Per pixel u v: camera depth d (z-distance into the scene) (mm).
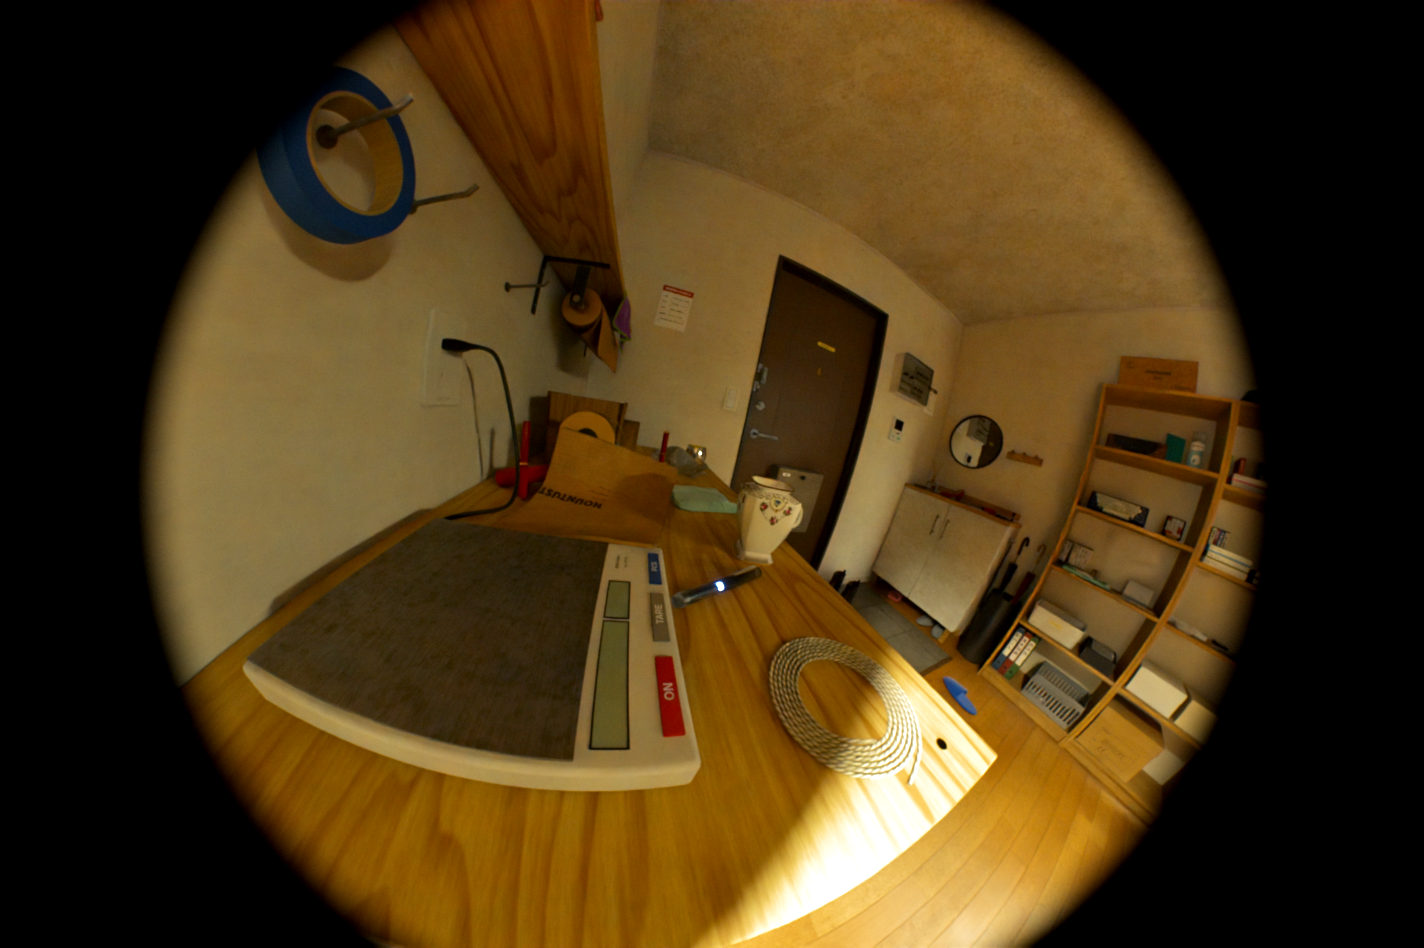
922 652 1157
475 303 262
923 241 911
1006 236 589
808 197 924
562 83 81
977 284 991
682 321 1090
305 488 91
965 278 1003
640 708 103
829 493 1641
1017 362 1085
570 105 105
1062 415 837
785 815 75
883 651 196
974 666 1008
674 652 142
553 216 276
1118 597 405
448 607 116
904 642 1245
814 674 170
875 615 1502
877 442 1544
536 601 148
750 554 333
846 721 129
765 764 102
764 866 53
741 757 106
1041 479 967
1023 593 926
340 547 124
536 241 341
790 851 59
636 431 928
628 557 234
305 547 90
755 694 149
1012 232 550
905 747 104
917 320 1350
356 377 125
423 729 55
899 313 1307
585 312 507
